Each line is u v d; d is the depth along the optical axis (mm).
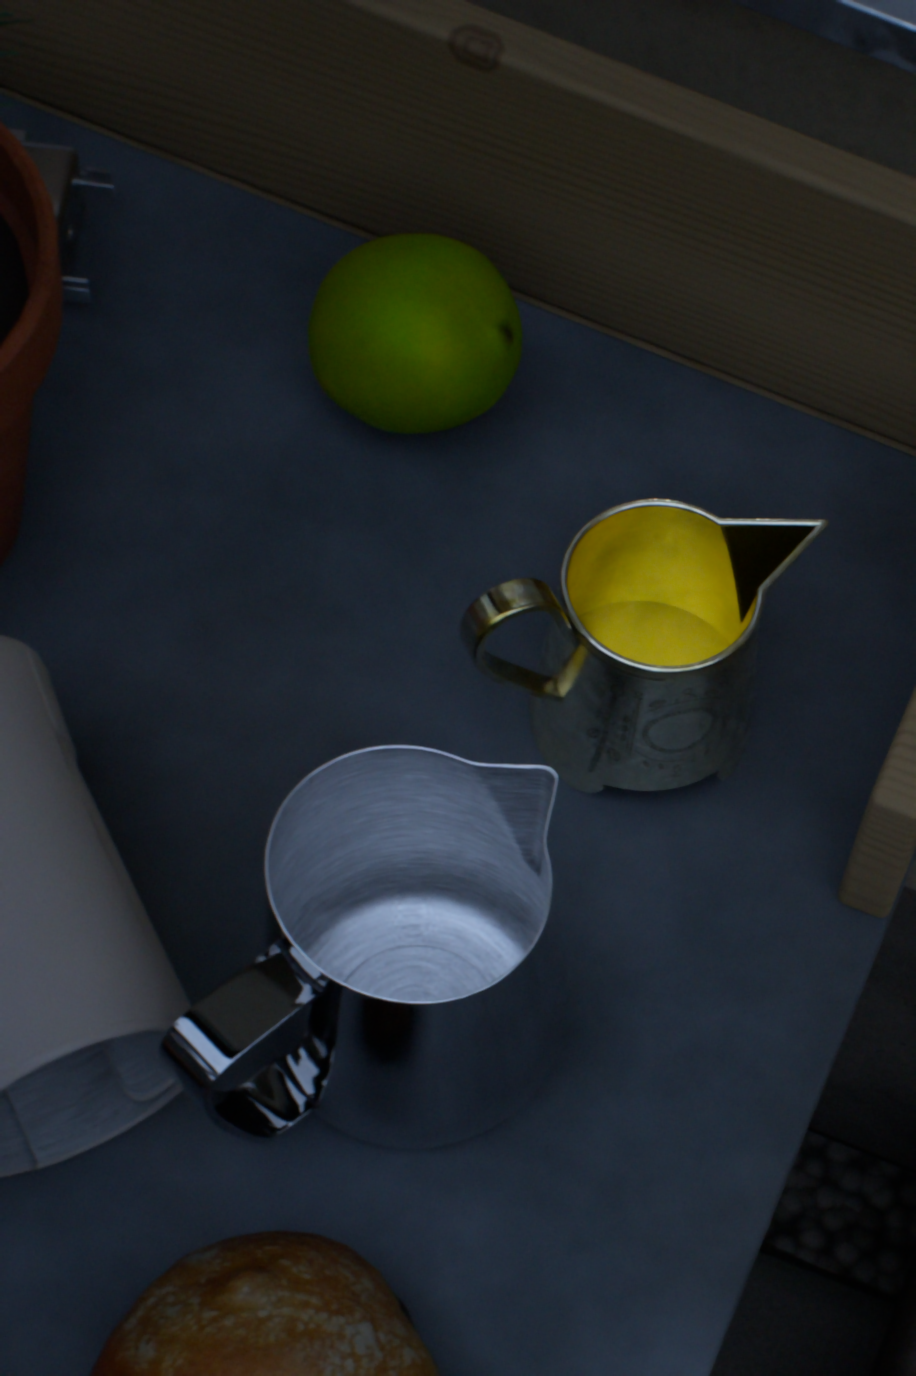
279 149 923
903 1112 1673
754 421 933
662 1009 819
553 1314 767
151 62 908
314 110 900
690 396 934
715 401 934
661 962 827
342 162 917
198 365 905
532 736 858
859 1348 1674
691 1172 795
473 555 887
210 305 918
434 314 852
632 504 814
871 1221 1718
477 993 699
